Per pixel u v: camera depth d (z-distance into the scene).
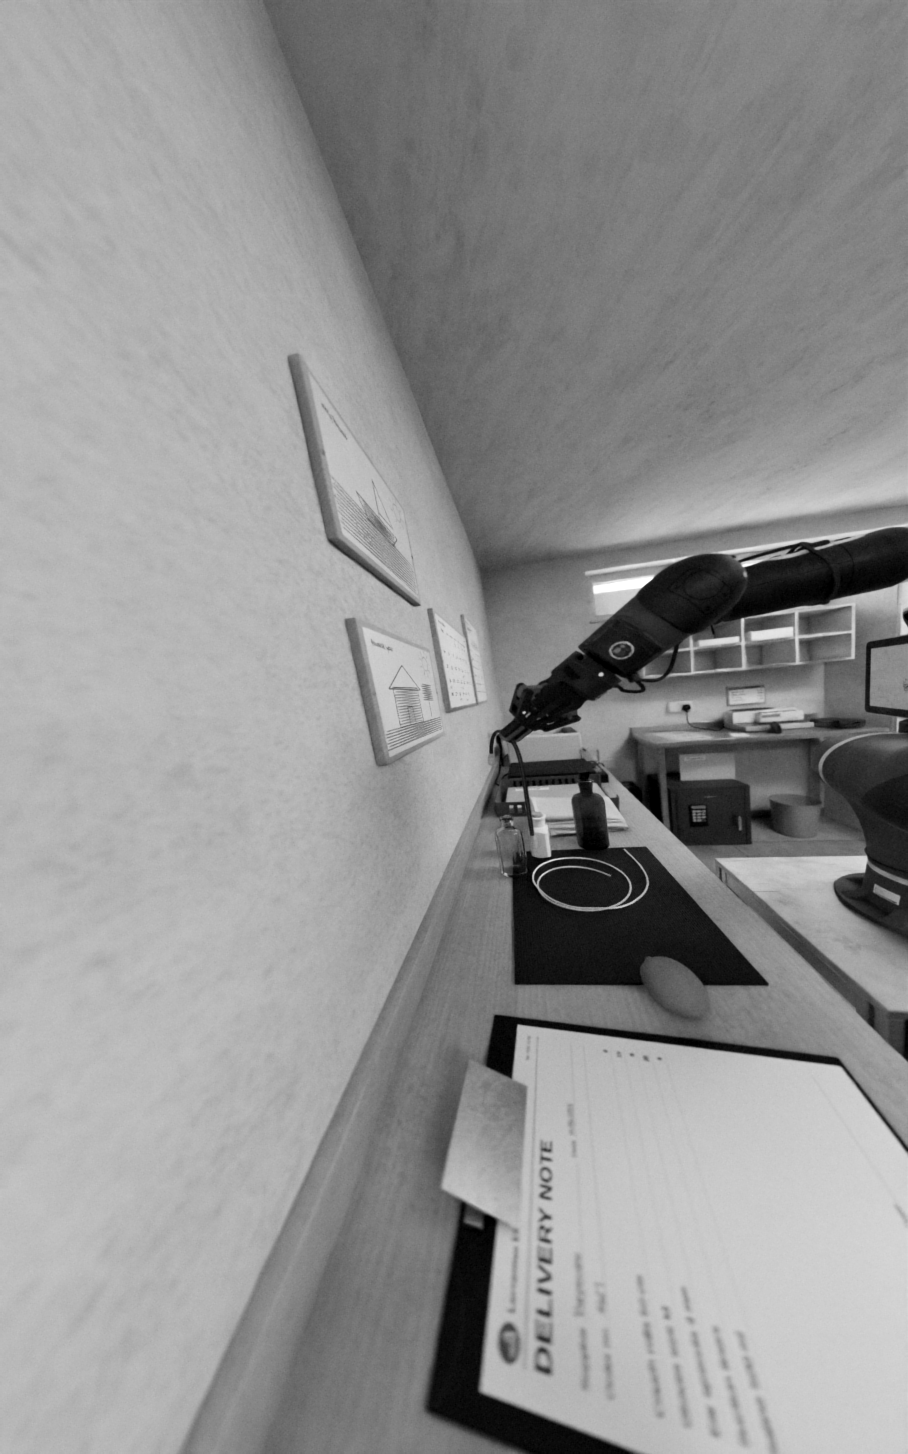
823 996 0.390
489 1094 0.312
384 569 0.530
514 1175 0.265
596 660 0.411
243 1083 0.211
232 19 0.356
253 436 0.300
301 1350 0.204
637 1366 0.188
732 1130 0.281
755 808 2.473
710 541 2.208
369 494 0.511
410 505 0.792
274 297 0.362
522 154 0.567
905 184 0.648
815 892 0.602
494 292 0.759
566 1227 0.239
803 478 1.635
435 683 0.738
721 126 0.558
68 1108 0.138
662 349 0.927
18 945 0.131
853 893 0.570
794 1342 0.191
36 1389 0.121
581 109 0.529
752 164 0.603
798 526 2.125
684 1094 0.309
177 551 0.216
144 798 0.179
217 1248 0.184
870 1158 0.258
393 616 0.582
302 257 0.436
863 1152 0.262
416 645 0.641
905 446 1.460
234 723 0.240
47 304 0.168
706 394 1.090
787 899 0.591
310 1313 0.214
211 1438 0.159
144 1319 0.152
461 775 0.930
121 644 0.179
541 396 1.039
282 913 0.259
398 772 0.512
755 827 2.334
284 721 0.289
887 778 0.384
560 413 1.110
